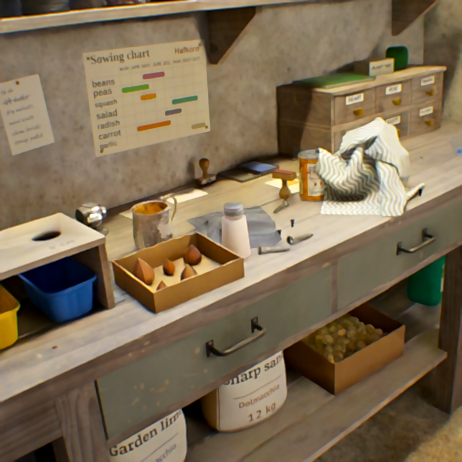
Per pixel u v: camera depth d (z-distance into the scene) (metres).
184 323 0.982
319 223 1.307
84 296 0.984
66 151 1.395
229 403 1.493
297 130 1.769
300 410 1.619
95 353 0.889
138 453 1.292
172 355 1.021
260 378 1.509
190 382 1.066
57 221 1.042
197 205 1.470
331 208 1.384
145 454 1.307
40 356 0.890
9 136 1.293
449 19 2.118
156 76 1.502
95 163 1.454
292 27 1.766
